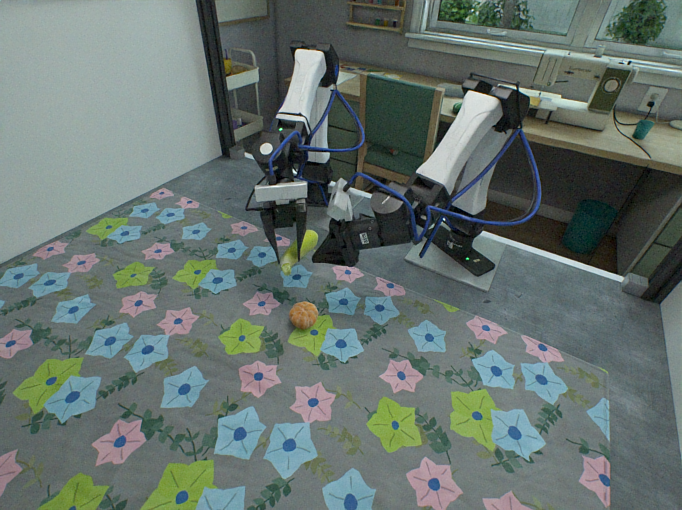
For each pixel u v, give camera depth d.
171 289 0.835
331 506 0.524
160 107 1.089
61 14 0.808
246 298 0.823
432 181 0.658
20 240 0.895
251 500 0.526
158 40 1.014
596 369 0.719
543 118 1.873
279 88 3.107
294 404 0.638
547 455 0.590
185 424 0.603
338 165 2.416
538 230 2.431
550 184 2.443
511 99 0.641
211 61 1.168
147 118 1.066
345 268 0.915
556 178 2.405
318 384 0.669
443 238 0.998
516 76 2.211
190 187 1.183
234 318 0.778
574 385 0.690
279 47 2.899
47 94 0.838
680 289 0.804
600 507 0.538
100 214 1.046
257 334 0.749
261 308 0.803
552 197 2.481
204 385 0.656
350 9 2.460
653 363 0.737
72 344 0.712
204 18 1.093
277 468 0.559
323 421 0.617
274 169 0.691
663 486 0.564
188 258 0.918
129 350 0.707
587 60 1.690
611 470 0.578
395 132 1.884
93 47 0.884
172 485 0.536
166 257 0.918
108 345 0.714
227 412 0.622
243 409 0.627
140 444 0.575
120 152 1.033
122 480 0.535
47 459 0.555
